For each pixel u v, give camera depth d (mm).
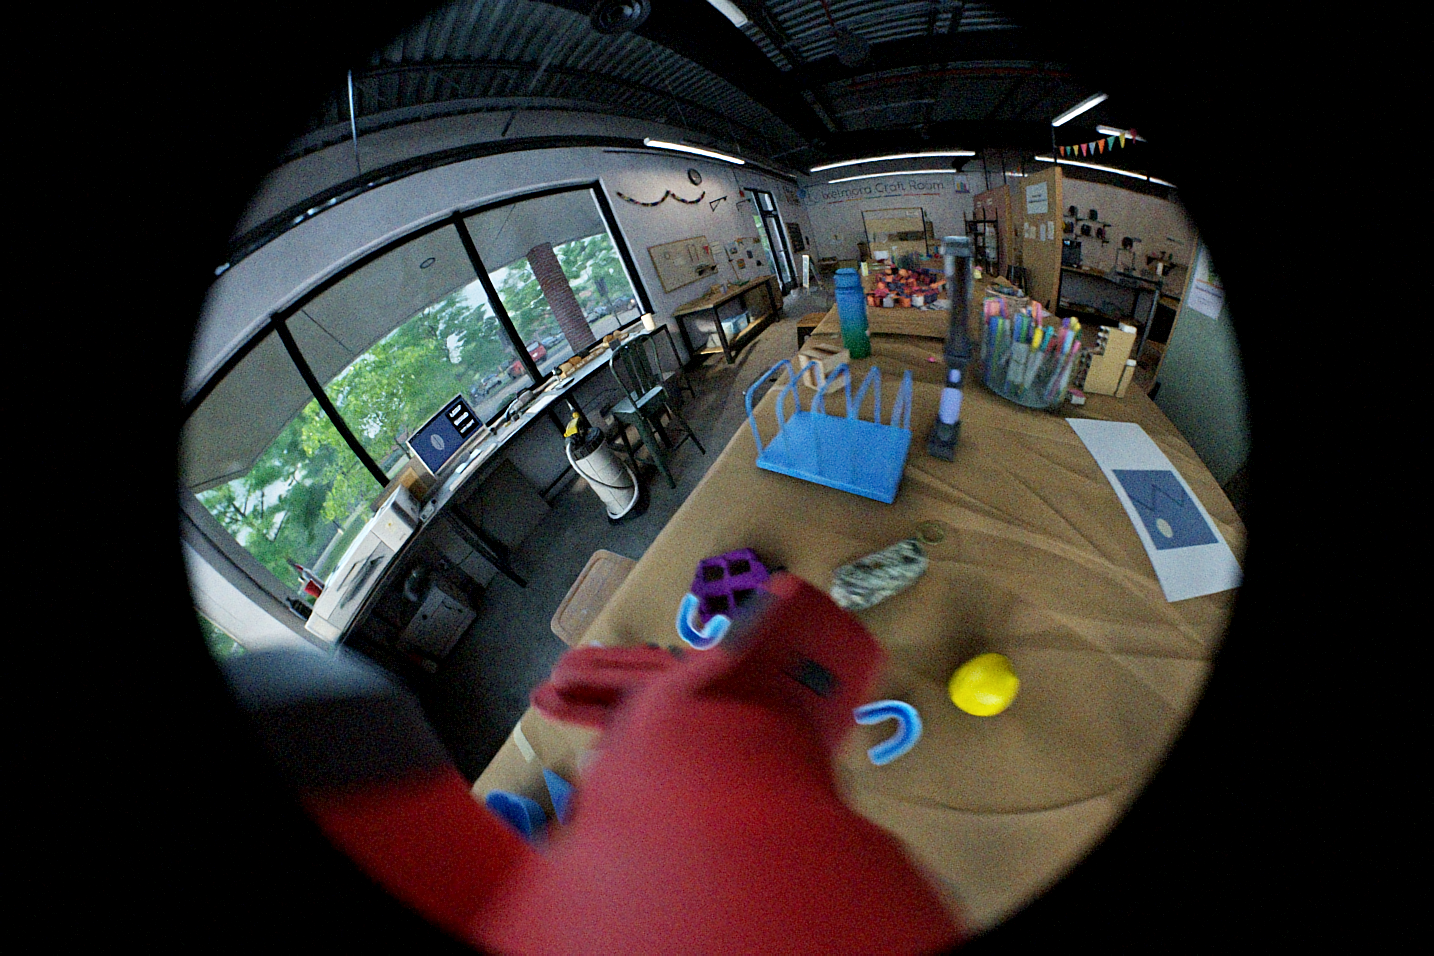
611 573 778
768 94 1168
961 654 196
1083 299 1722
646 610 382
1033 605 181
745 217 4191
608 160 1920
